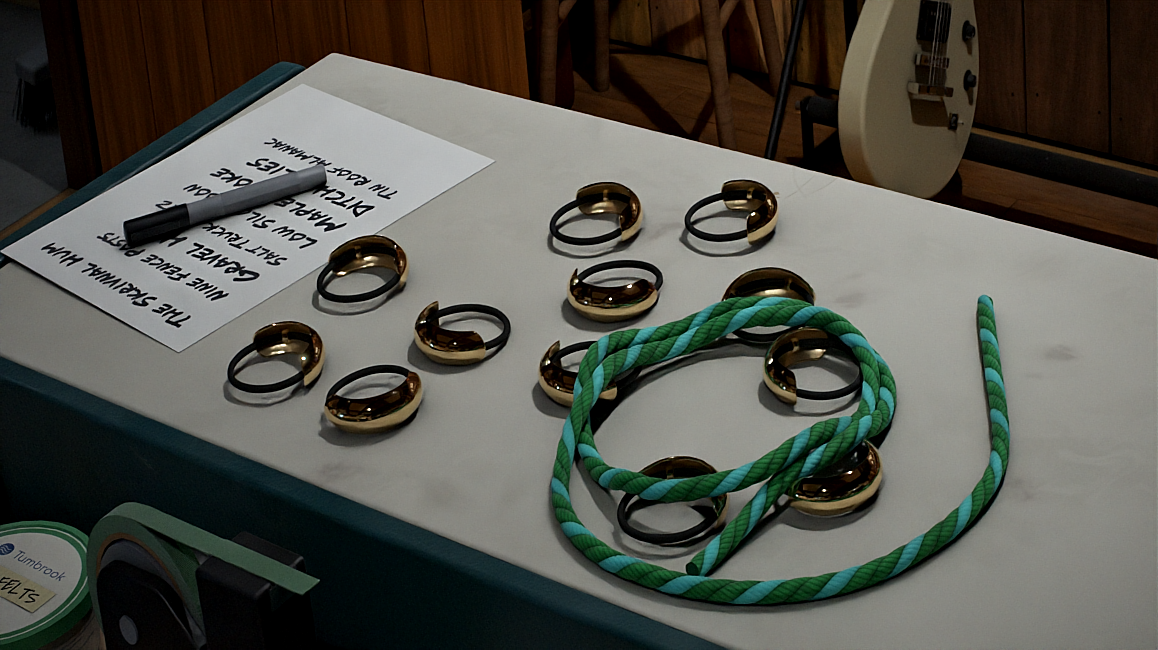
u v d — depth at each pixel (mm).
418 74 1814
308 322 1519
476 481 1347
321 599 1361
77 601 1359
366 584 1330
